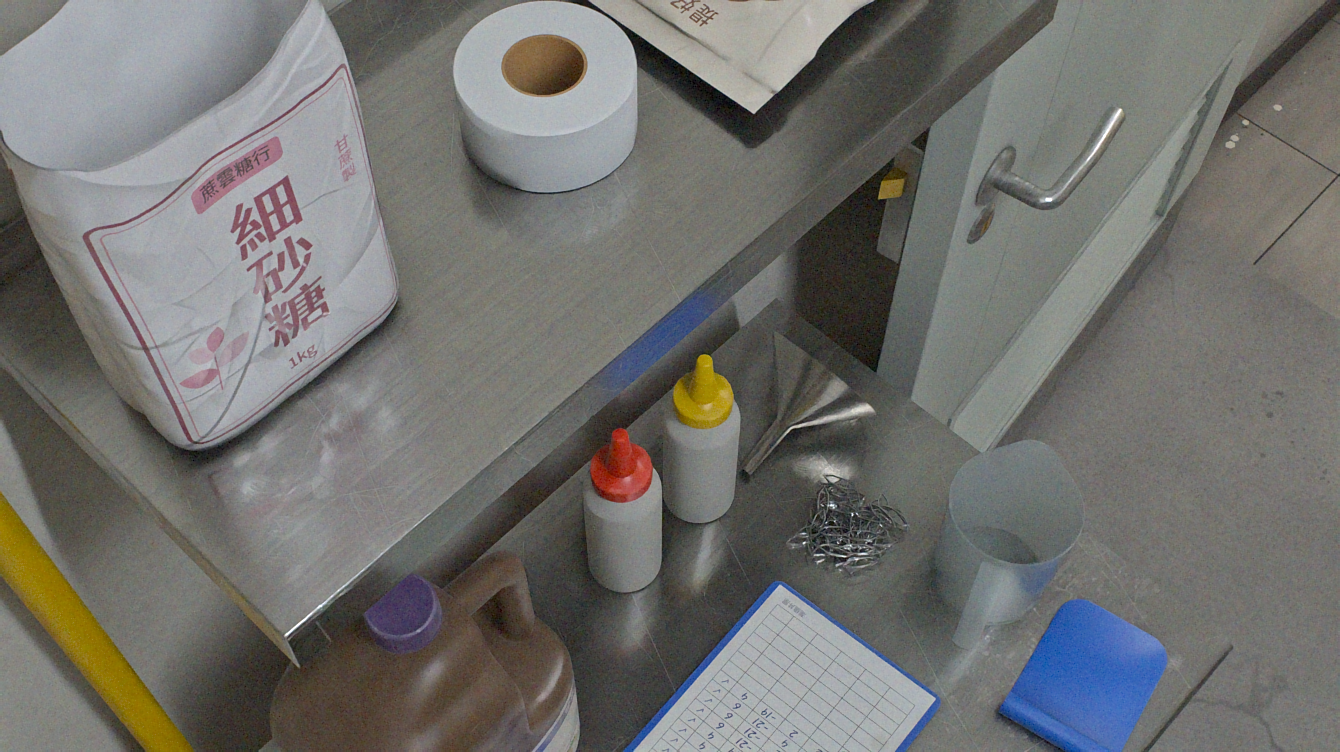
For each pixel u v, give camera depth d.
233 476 0.707
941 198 1.198
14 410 0.832
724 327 1.508
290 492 0.703
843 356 1.345
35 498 0.890
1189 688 1.189
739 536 1.253
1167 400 2.294
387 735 0.907
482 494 0.725
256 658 1.207
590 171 0.789
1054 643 1.204
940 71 0.842
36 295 0.758
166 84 0.649
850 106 0.828
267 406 0.713
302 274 0.671
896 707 1.174
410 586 0.897
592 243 0.778
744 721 1.168
